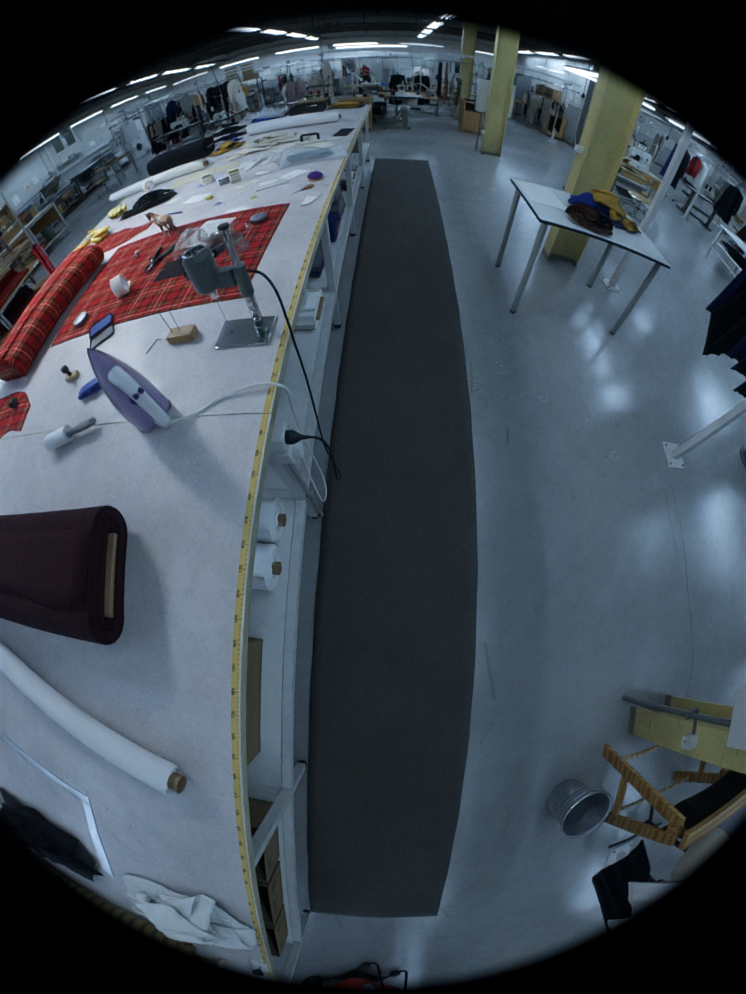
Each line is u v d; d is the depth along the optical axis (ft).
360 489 5.363
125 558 2.129
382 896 3.135
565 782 3.711
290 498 4.330
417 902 3.046
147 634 1.974
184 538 2.181
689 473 5.339
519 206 8.491
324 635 4.714
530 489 5.317
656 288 7.322
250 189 3.921
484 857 3.386
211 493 2.275
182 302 2.947
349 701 4.410
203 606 2.040
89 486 2.330
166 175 4.616
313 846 3.567
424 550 5.055
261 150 4.827
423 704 4.369
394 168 9.510
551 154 12.038
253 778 3.228
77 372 2.723
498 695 4.372
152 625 1.995
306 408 4.722
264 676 3.665
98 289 3.295
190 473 2.327
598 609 4.675
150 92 12.484
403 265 7.066
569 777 3.801
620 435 5.607
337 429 5.690
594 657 4.439
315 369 4.933
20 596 1.630
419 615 4.772
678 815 1.703
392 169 9.465
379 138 11.511
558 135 14.238
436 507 5.247
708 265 8.744
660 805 2.105
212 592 2.068
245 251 3.184
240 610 2.031
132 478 2.334
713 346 4.349
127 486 2.315
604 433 5.620
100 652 1.917
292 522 4.232
